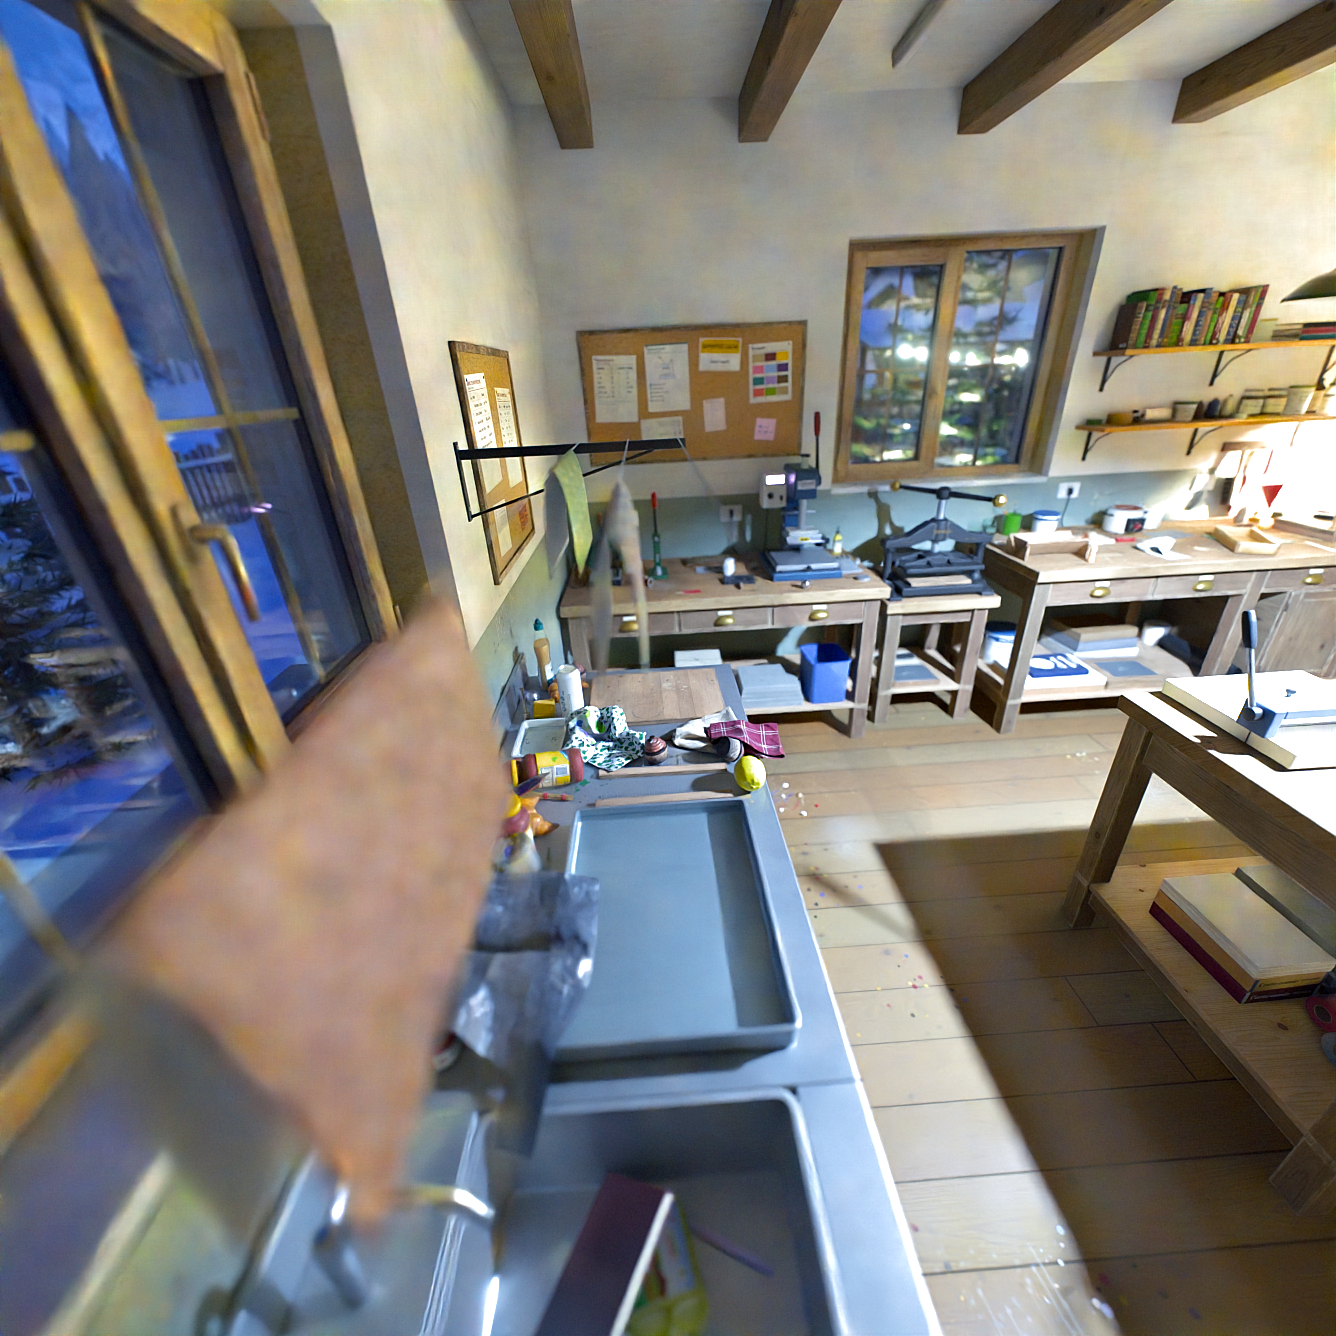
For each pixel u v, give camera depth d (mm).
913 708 3316
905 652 3443
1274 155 2590
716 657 3056
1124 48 2194
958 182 2579
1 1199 483
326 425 1072
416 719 340
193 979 177
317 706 272
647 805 1269
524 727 1610
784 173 2536
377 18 1109
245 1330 566
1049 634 3415
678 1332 713
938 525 2809
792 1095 816
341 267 1073
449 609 426
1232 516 3322
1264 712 1372
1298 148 2583
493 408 1741
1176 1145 1439
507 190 2190
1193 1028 1685
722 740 1475
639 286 2695
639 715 1671
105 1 690
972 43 2105
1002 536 3163
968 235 2749
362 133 1016
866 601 2730
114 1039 185
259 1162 253
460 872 375
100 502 647
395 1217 696
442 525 1289
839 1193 697
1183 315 2677
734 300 2738
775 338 2805
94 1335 442
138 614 706
